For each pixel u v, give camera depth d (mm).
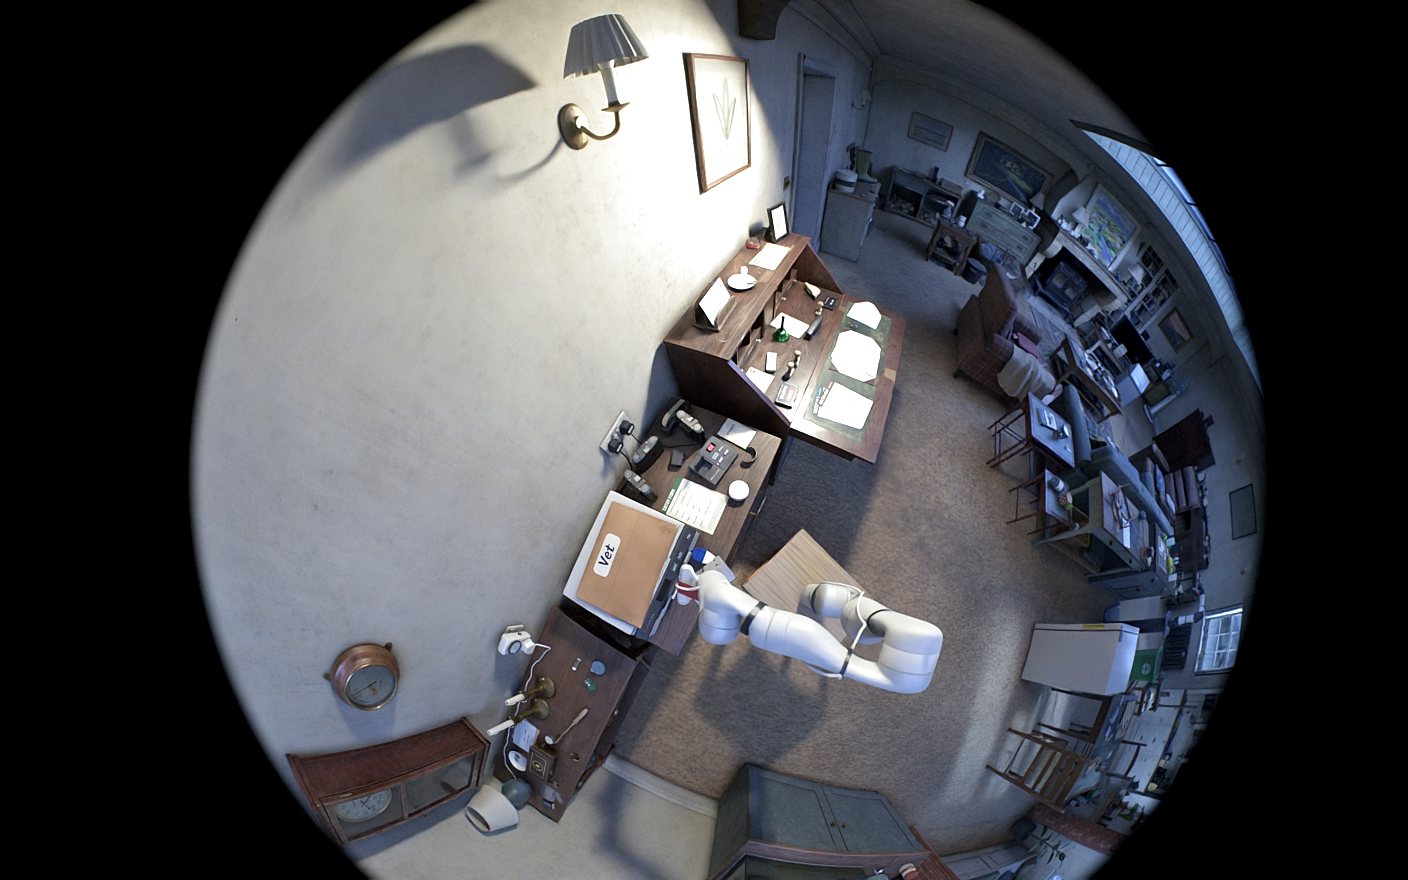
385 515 316
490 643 679
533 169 284
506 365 498
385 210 111
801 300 1418
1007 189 1810
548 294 508
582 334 666
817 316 1299
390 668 287
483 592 624
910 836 624
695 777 1298
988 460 1872
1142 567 767
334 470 197
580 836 592
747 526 1538
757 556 1760
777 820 805
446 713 478
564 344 626
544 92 159
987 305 1602
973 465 1866
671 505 1095
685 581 634
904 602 1609
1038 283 2533
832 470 1908
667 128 441
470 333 384
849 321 1361
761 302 1036
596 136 296
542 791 662
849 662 374
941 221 2174
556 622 929
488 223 290
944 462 1886
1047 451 1352
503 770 680
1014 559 1609
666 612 975
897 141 2188
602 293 653
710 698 1492
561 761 732
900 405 2046
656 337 983
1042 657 1173
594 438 910
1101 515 949
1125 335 1551
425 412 357
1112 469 992
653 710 1469
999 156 1415
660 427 1173
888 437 1966
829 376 1249
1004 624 1464
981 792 952
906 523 1769
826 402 1203
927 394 2074
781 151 972
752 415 1226
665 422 1139
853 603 579
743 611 449
